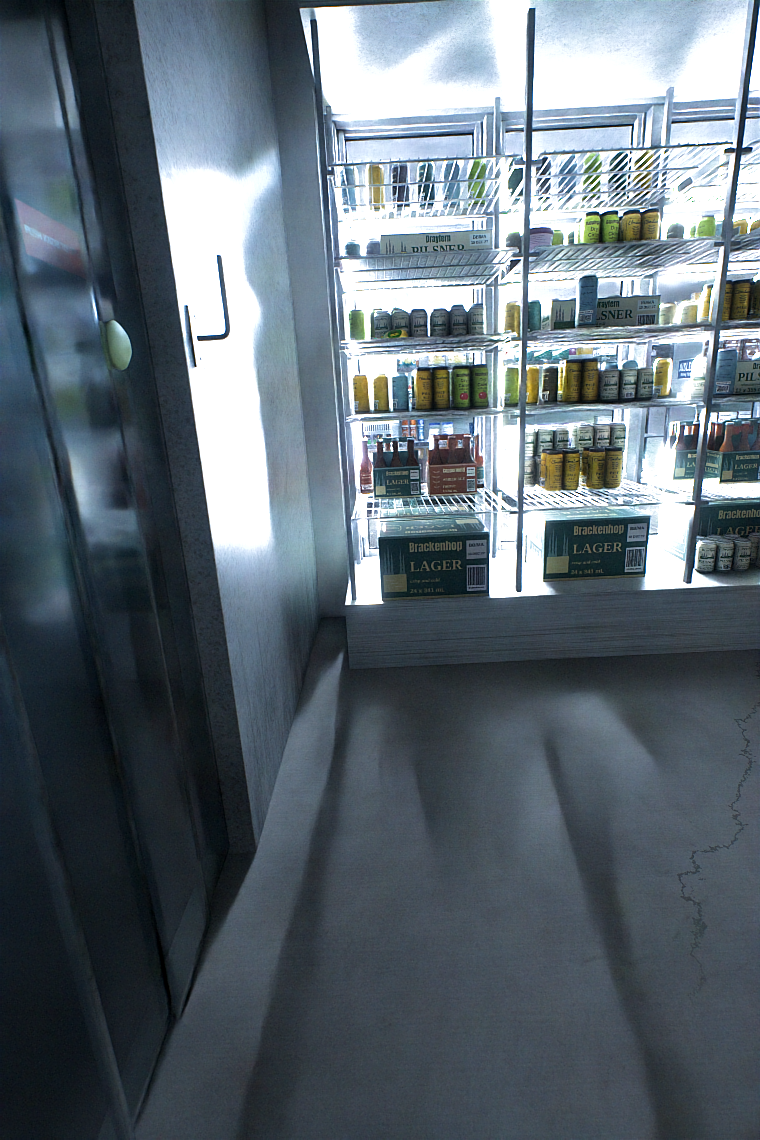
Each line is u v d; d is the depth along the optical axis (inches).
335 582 102.86
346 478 77.40
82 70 33.67
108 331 30.98
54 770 28.10
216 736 46.75
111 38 33.25
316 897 45.39
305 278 88.40
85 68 33.64
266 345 66.26
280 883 46.89
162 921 39.71
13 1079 24.32
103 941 31.91
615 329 71.65
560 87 79.39
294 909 44.42
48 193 30.25
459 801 55.29
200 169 43.86
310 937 42.03
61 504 29.84
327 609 104.34
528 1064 33.49
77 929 29.45
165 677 42.23
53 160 30.91
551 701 72.35
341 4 61.03
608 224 79.39
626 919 42.23
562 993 37.29
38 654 27.28
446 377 85.15
